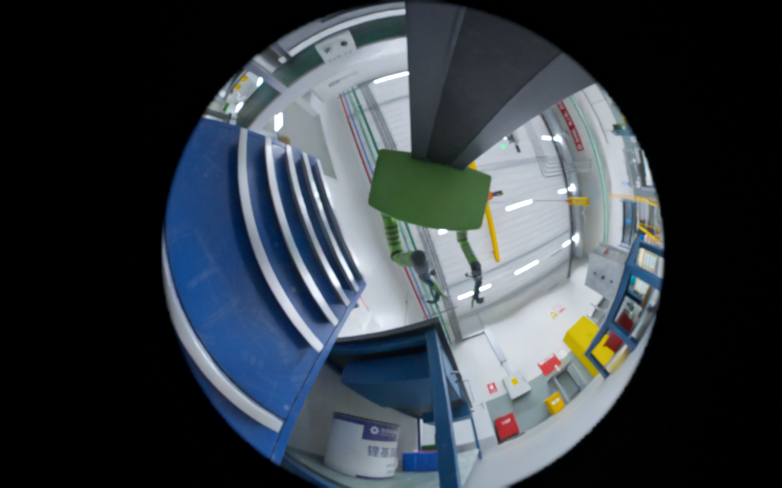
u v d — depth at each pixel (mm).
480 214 571
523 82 59
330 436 174
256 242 163
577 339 1502
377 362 506
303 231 347
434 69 93
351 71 755
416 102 185
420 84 132
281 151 261
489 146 284
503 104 124
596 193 2251
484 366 2832
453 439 122
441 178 531
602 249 705
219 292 76
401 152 500
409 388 411
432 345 431
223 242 100
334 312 370
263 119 248
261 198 201
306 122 1889
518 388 1688
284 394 101
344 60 196
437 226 588
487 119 183
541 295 3934
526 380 1749
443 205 563
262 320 148
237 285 118
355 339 536
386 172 524
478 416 1298
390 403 490
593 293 2226
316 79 238
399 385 402
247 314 121
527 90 69
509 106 122
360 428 236
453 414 754
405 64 867
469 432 1030
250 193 166
